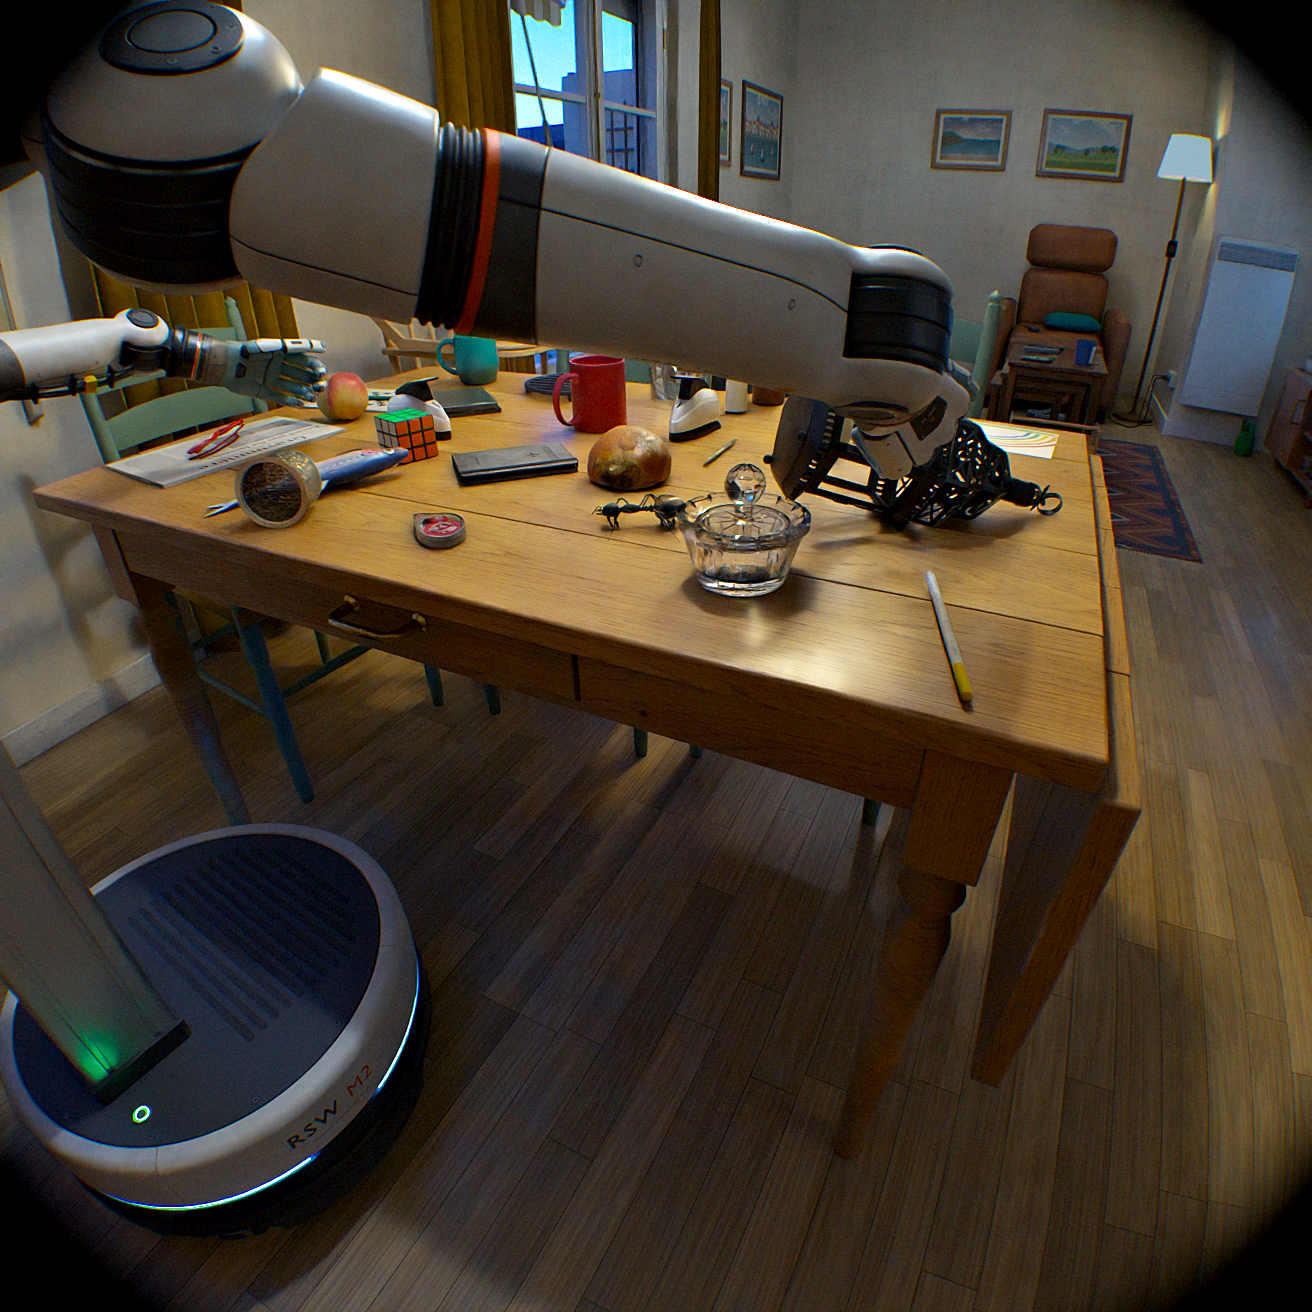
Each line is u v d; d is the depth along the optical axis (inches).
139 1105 27.29
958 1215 32.47
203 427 65.63
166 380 61.04
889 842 54.09
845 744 22.55
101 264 9.14
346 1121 30.48
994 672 20.24
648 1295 30.04
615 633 22.29
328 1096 29.13
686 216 10.70
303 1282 29.71
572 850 53.76
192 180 8.20
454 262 9.67
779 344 12.00
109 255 8.95
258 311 66.95
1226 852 51.77
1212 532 106.38
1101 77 157.64
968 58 168.88
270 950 34.38
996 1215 32.30
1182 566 95.57
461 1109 37.58
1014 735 17.83
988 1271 30.11
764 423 43.57
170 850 39.85
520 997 43.55
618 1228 32.59
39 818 23.03
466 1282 30.33
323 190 8.70
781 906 49.26
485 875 51.77
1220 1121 34.87
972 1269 30.27
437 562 26.89
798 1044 40.79
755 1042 40.97
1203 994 41.82
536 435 41.76
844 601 23.94
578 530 29.41
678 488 33.66
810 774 23.75
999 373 132.53
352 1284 29.88
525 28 86.64
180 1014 31.15
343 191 8.77
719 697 23.92
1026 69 164.39
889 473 19.71
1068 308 172.85
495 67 82.53
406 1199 33.46
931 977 26.43
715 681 21.13
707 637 22.03
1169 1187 32.30
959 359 52.25
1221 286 134.75
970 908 48.70
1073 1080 37.97
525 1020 42.24
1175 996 41.90
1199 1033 39.60
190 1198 26.48
